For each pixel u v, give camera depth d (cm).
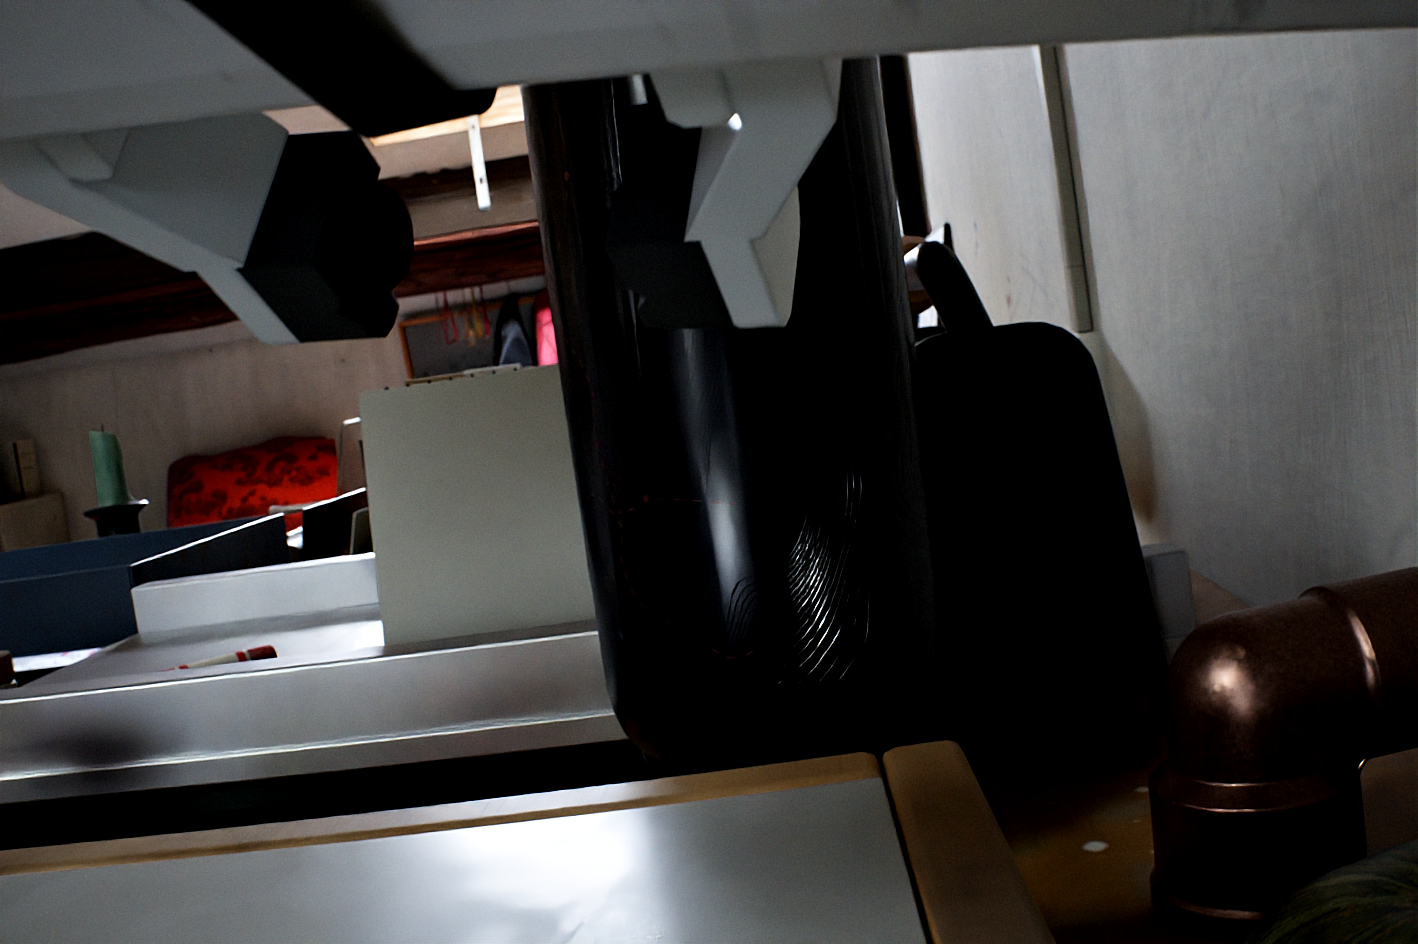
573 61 9.7
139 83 10.3
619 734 45.1
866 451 32.5
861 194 32.6
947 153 154.4
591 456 33.7
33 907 23.7
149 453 509.0
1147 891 32.4
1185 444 69.1
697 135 13.6
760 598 31.9
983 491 42.4
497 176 412.4
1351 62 41.7
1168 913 30.5
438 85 10.1
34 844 48.6
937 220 175.9
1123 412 82.7
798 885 20.5
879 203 33.2
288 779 46.4
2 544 469.4
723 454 31.7
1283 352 52.3
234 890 23.4
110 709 46.6
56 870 25.8
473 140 395.4
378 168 15.3
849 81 32.5
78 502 512.5
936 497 42.5
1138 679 42.6
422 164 410.0
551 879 22.2
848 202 32.2
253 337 501.6
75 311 439.5
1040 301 107.0
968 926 18.0
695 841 23.0
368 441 57.7
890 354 33.2
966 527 42.6
